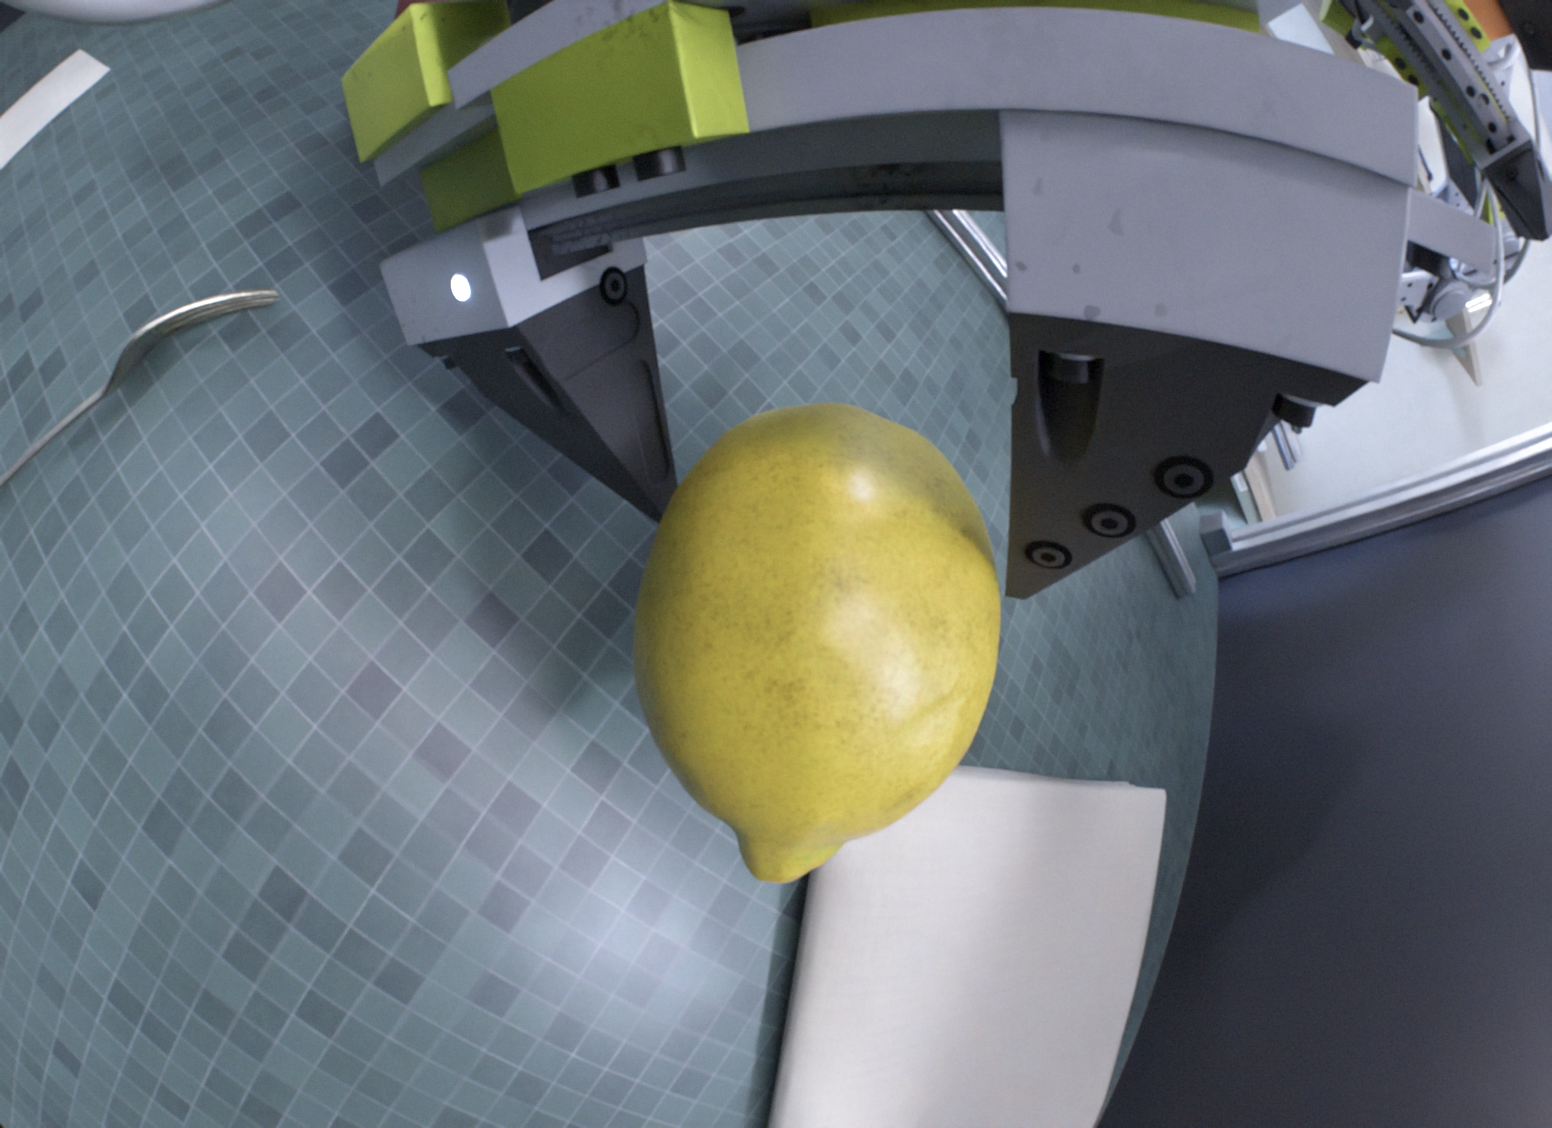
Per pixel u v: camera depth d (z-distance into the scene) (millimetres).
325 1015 99
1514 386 823
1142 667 415
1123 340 50
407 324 102
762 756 86
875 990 180
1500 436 968
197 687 105
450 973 127
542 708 168
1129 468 65
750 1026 174
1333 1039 188
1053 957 256
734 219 75
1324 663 427
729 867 189
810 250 292
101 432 91
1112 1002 271
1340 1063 167
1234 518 1603
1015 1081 220
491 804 151
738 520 94
